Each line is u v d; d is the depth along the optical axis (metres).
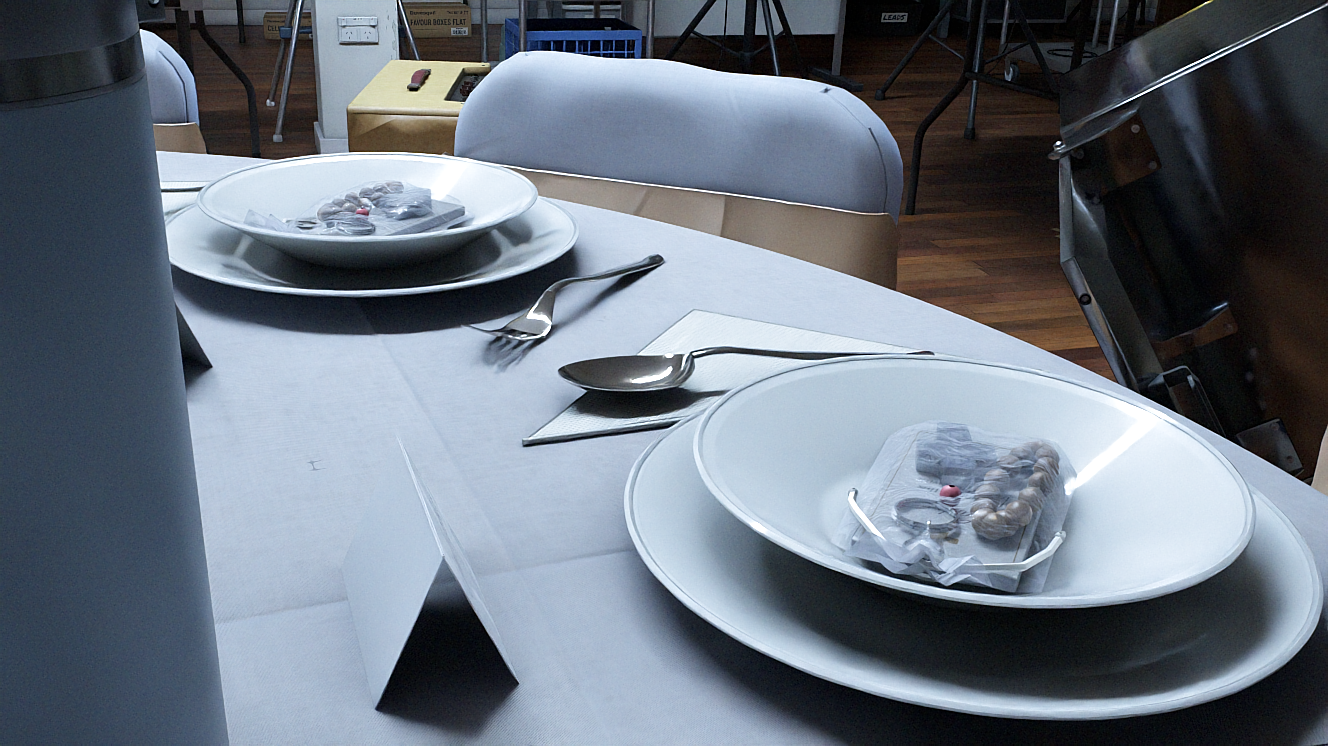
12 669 0.260
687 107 1.098
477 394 0.618
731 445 0.498
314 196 0.843
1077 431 0.535
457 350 0.668
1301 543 0.474
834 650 0.410
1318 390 1.912
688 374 0.616
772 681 0.418
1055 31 7.502
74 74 0.235
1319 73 1.759
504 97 1.167
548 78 1.154
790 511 0.480
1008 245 3.491
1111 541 0.479
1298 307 1.877
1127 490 0.500
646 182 1.123
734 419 0.514
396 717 0.394
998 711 0.376
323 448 0.559
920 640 0.433
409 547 0.413
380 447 0.562
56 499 0.253
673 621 0.447
